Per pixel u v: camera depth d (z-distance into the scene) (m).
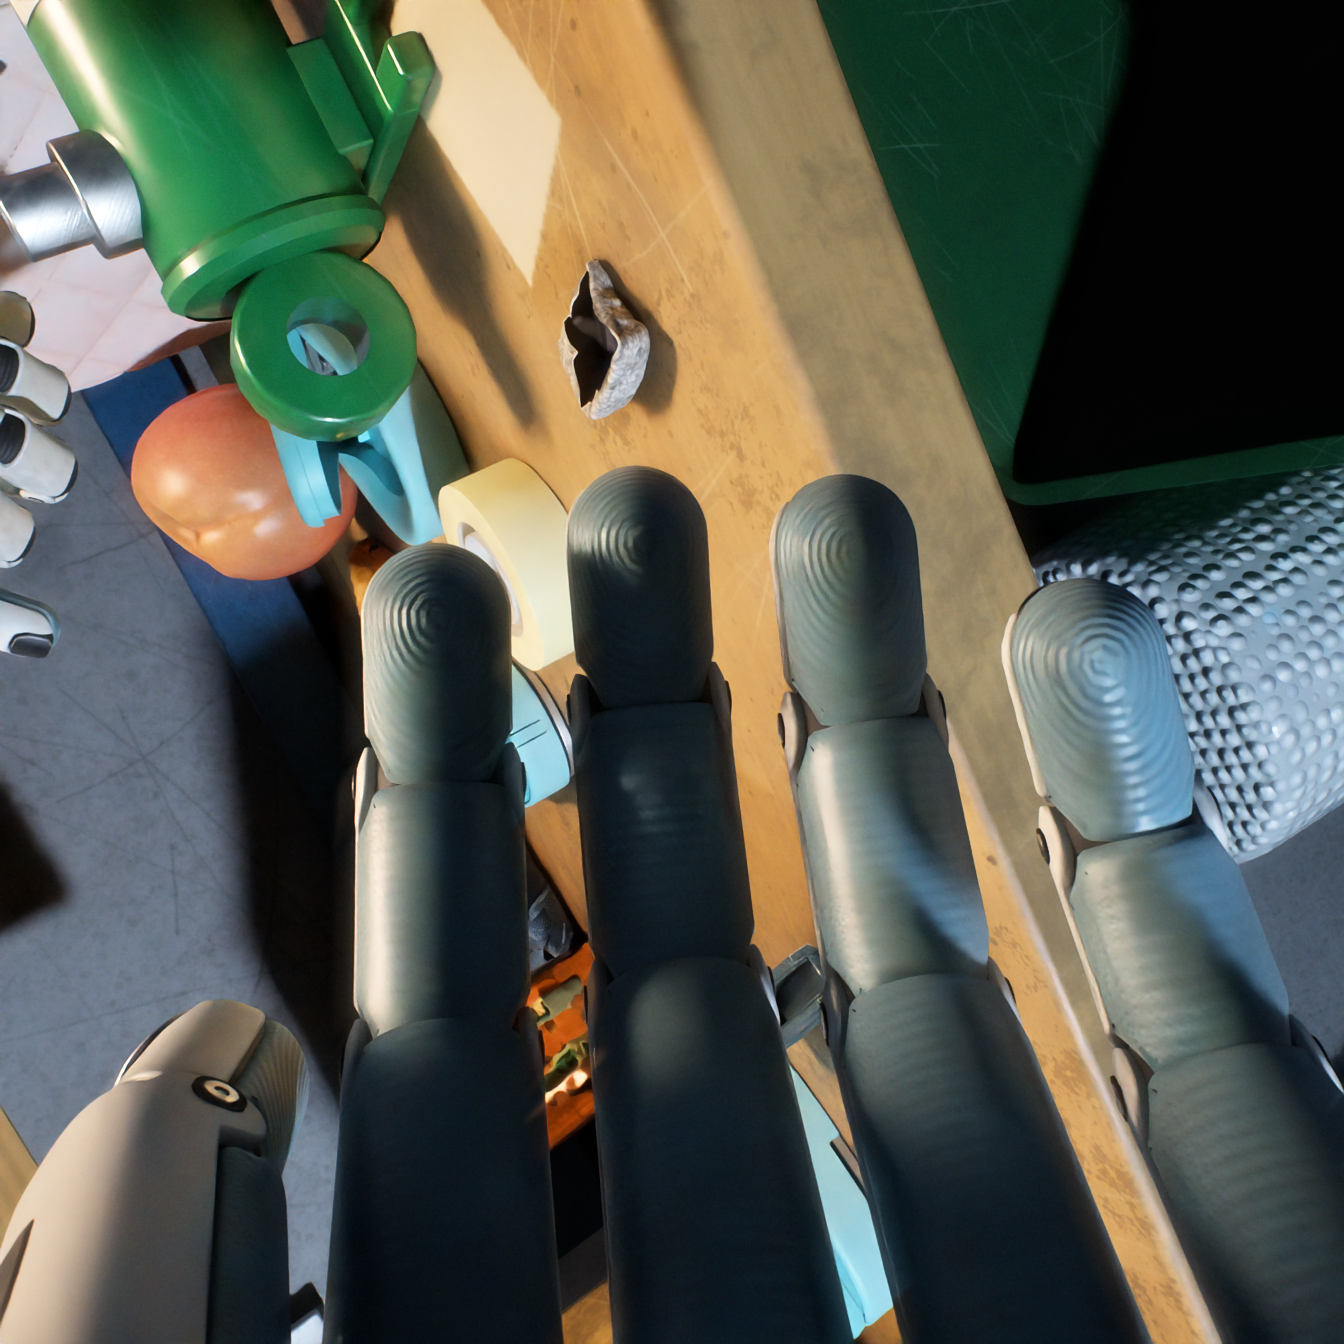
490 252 0.268
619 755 0.115
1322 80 0.766
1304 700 0.590
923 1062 0.098
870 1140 0.098
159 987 0.727
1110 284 0.719
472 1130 0.095
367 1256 0.088
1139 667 0.094
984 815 0.204
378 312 0.276
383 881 0.108
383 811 0.110
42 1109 0.706
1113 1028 0.098
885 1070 0.100
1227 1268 0.083
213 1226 0.076
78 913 0.710
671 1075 0.101
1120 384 0.723
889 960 0.105
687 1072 0.101
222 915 0.739
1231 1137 0.087
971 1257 0.086
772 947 0.330
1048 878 0.209
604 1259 0.525
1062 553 0.657
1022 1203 0.088
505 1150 0.095
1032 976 0.213
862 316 0.192
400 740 0.110
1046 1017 0.216
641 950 0.111
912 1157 0.094
